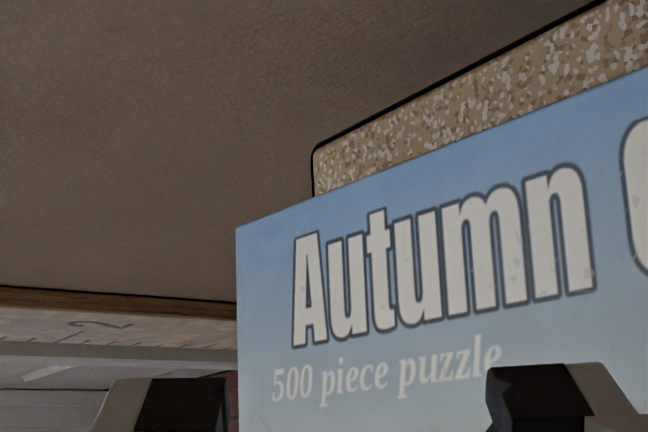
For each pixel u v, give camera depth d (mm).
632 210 197
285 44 354
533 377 120
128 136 434
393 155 346
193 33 341
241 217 574
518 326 218
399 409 247
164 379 123
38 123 413
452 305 236
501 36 358
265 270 305
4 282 704
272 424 292
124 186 504
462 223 237
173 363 1033
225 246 640
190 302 801
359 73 383
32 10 318
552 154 216
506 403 113
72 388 2120
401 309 251
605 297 200
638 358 192
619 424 107
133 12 323
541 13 342
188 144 449
